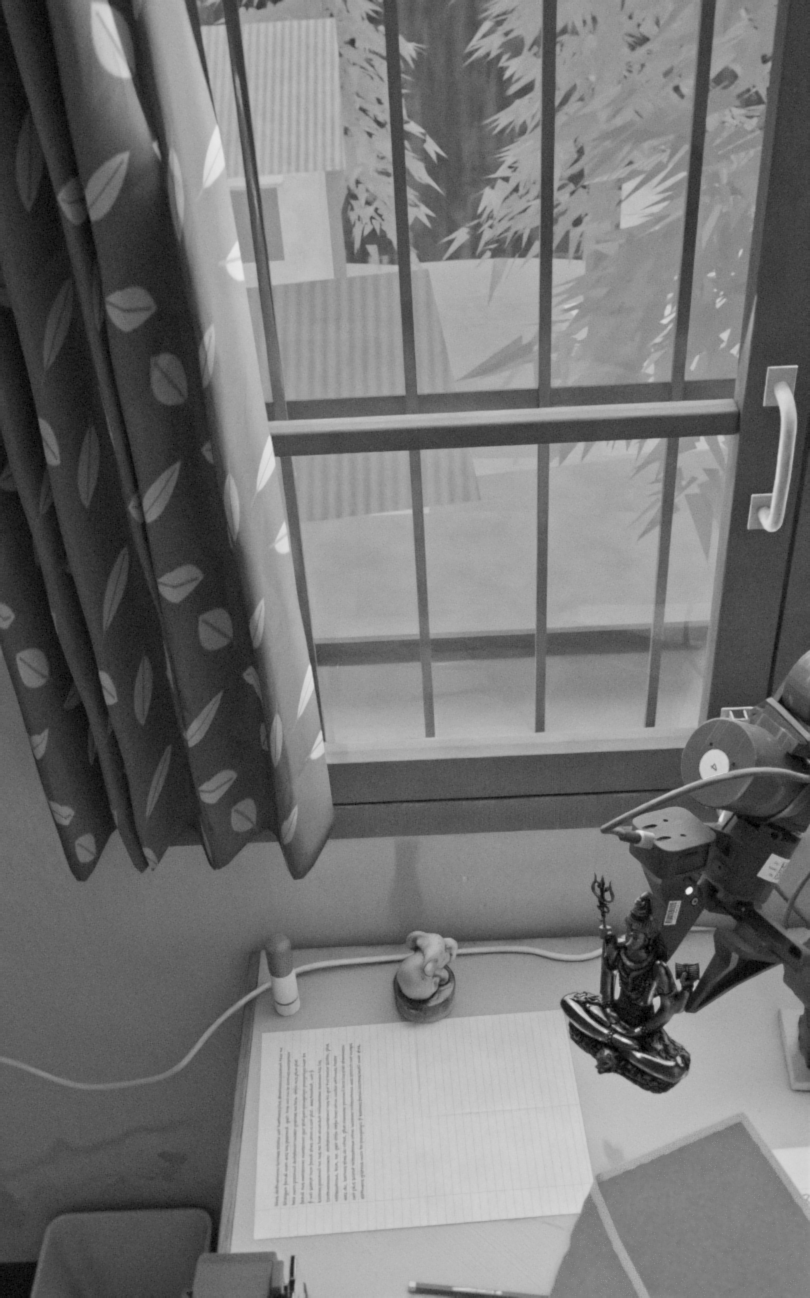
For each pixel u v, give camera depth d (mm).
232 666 1085
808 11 827
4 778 1227
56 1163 1623
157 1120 1570
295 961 1353
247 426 906
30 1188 1657
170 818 1199
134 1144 1600
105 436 965
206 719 1066
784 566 1085
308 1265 1098
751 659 1144
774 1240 1095
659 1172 1148
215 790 1118
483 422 1007
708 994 962
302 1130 1197
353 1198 1142
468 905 1346
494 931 1371
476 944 1359
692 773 902
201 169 788
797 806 911
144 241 833
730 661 1145
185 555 974
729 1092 1209
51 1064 1499
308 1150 1181
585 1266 1080
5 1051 1483
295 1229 1122
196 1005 1438
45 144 748
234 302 861
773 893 1342
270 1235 1119
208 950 1382
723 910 965
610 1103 1206
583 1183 1144
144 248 834
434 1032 1275
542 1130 1186
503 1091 1220
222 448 869
